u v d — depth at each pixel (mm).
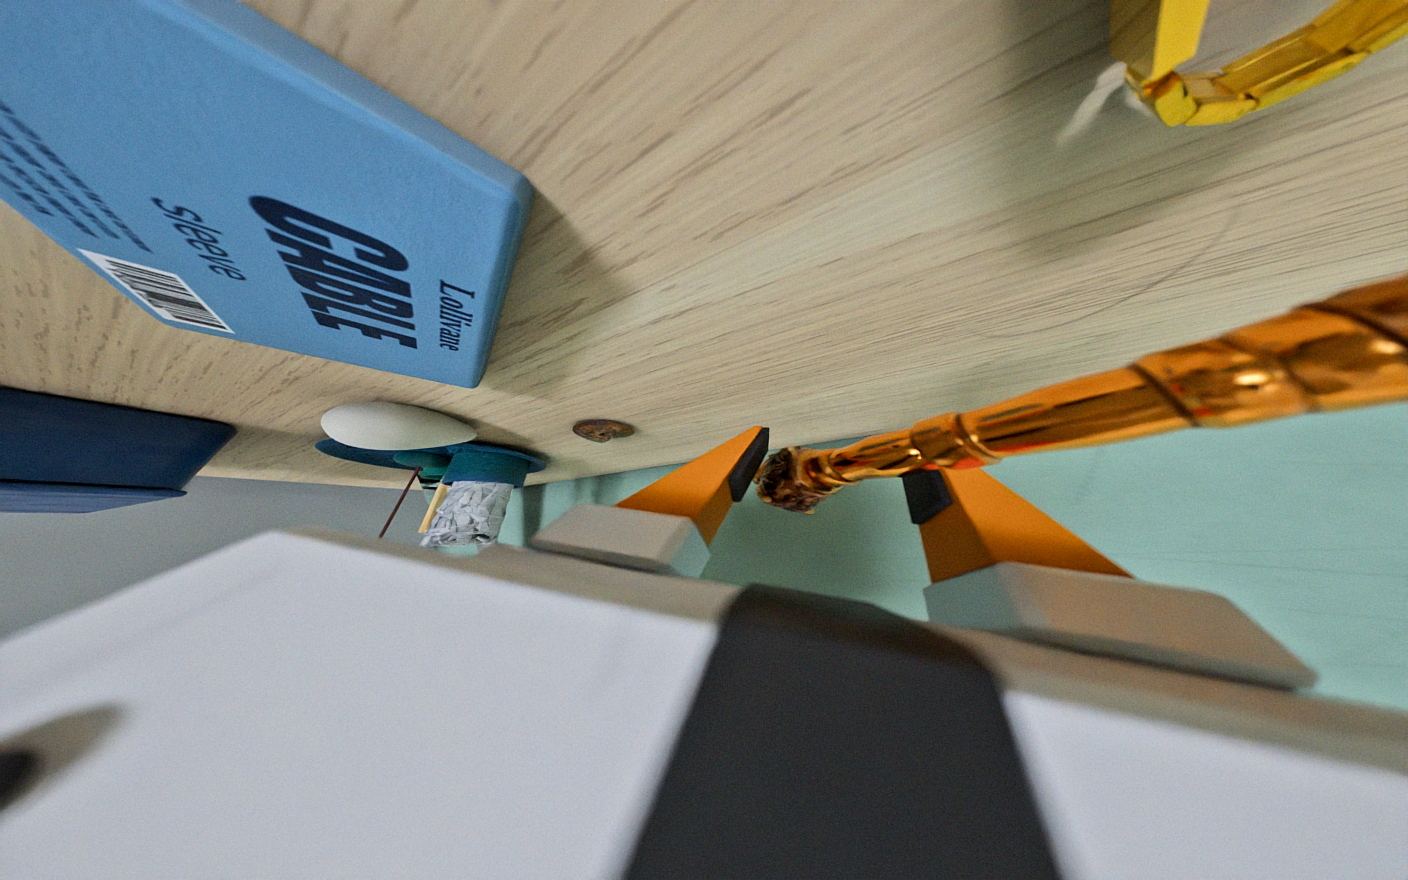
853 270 89
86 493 143
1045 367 150
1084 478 188
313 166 51
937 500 52
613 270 86
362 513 448
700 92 52
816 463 65
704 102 53
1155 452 180
